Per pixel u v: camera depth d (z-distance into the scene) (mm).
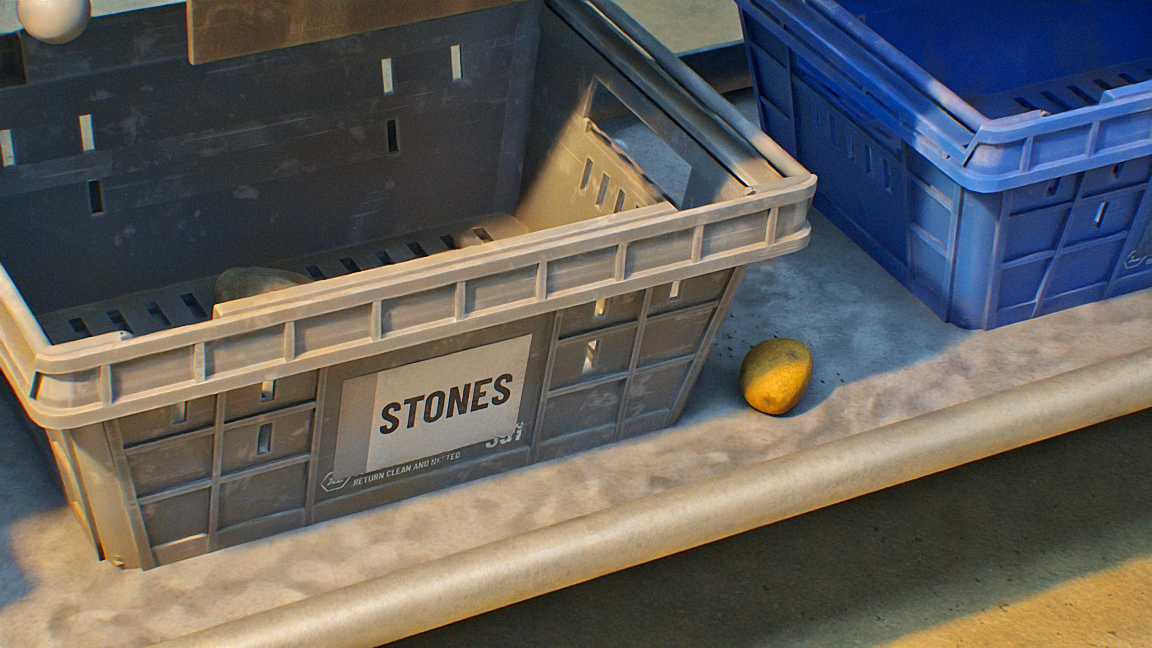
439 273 1153
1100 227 1411
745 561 1496
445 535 1244
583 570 1232
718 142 1304
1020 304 1425
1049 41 1653
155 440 1153
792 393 1330
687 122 1322
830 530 1525
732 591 1472
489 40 1447
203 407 1155
